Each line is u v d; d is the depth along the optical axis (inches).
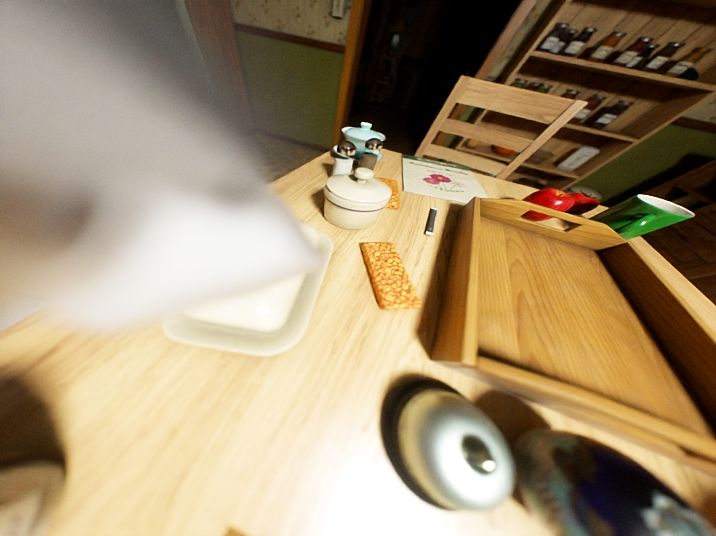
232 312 5.12
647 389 7.14
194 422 5.09
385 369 6.62
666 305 9.17
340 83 67.38
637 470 4.07
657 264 13.89
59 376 5.32
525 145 28.32
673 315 8.81
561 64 47.73
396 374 6.56
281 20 59.52
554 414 6.43
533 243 12.81
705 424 6.60
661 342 8.67
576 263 11.96
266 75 72.97
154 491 4.27
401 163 20.25
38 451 4.41
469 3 179.66
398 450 5.01
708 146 53.19
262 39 64.69
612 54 46.05
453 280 8.98
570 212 16.90
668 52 39.24
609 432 6.02
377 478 4.88
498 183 20.38
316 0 54.03
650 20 41.34
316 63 65.35
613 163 62.25
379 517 4.47
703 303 11.60
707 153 54.27
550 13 43.80
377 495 4.69
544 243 13.01
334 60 63.26
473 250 9.25
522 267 10.93
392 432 5.29
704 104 47.93
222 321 5.42
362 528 4.34
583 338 8.27
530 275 10.56
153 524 4.00
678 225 47.30
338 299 8.20
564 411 5.95
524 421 6.17
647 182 63.43
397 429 5.25
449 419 4.77
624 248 12.07
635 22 42.00
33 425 4.66
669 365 7.97
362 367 6.56
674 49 38.86
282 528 4.19
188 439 4.87
